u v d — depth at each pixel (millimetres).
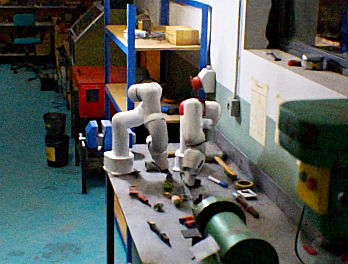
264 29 3190
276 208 2722
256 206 2739
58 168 5879
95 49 5827
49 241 4407
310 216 1355
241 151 3280
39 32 11393
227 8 3417
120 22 5810
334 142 1190
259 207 2729
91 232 4561
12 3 10902
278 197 2719
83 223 4708
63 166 5919
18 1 11181
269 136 2889
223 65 3525
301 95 2535
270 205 2753
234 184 2994
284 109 1299
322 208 1280
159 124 2826
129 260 4013
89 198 5184
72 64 6246
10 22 10886
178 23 4522
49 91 9053
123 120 3053
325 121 1201
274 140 2829
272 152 2861
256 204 2761
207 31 3731
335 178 1265
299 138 1231
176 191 2891
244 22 3161
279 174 2790
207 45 3820
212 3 3686
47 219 4765
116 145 3082
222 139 3477
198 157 2791
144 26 4193
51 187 5404
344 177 1263
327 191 1273
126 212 2648
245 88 3183
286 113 1287
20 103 8317
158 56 5210
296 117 1242
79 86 5035
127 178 3044
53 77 9257
